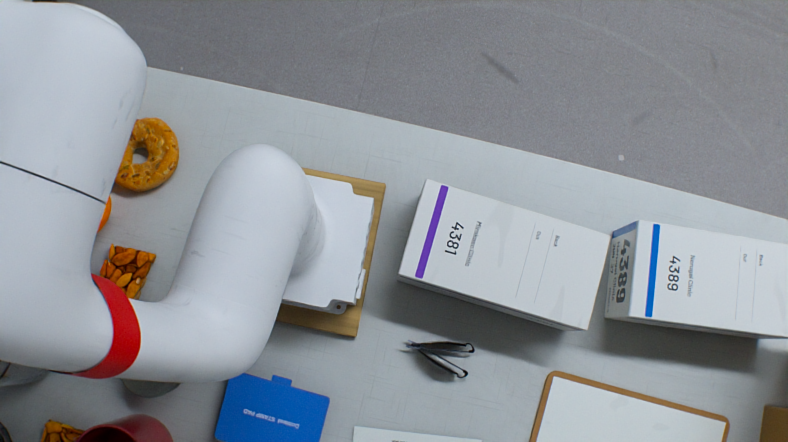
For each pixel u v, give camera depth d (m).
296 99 0.785
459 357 0.751
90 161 0.304
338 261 0.674
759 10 1.791
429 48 1.743
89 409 0.731
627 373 0.753
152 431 0.686
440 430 0.740
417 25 1.751
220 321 0.453
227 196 0.471
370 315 0.754
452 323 0.756
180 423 0.733
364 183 0.762
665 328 0.761
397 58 1.737
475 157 0.781
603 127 1.728
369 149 0.779
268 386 0.723
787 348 0.762
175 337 0.399
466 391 0.746
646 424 0.743
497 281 0.683
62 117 0.291
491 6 1.764
